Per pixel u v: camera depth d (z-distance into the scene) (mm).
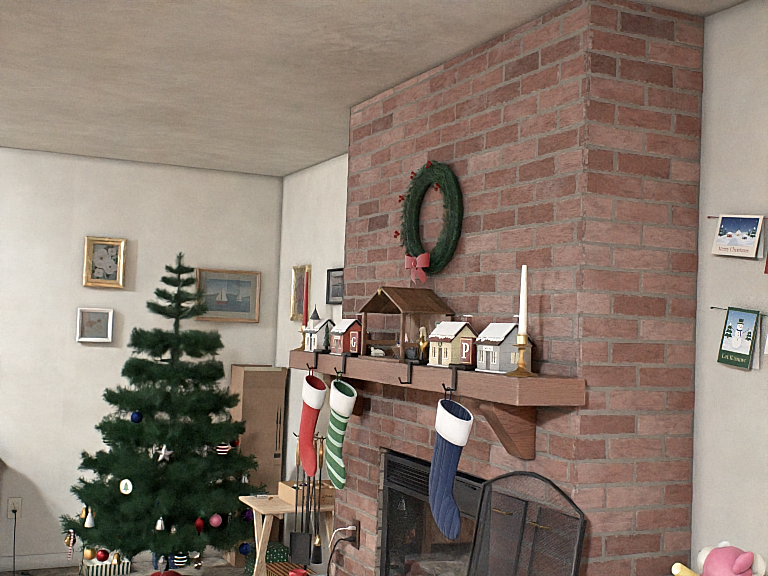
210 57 3484
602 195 2677
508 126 3017
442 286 3356
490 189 3100
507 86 3033
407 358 3216
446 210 3281
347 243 4154
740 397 2645
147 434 4792
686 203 2806
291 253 6065
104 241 5769
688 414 2788
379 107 3923
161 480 5398
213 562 5874
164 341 4944
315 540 3994
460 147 3289
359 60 3445
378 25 3036
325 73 3642
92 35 3271
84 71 3759
